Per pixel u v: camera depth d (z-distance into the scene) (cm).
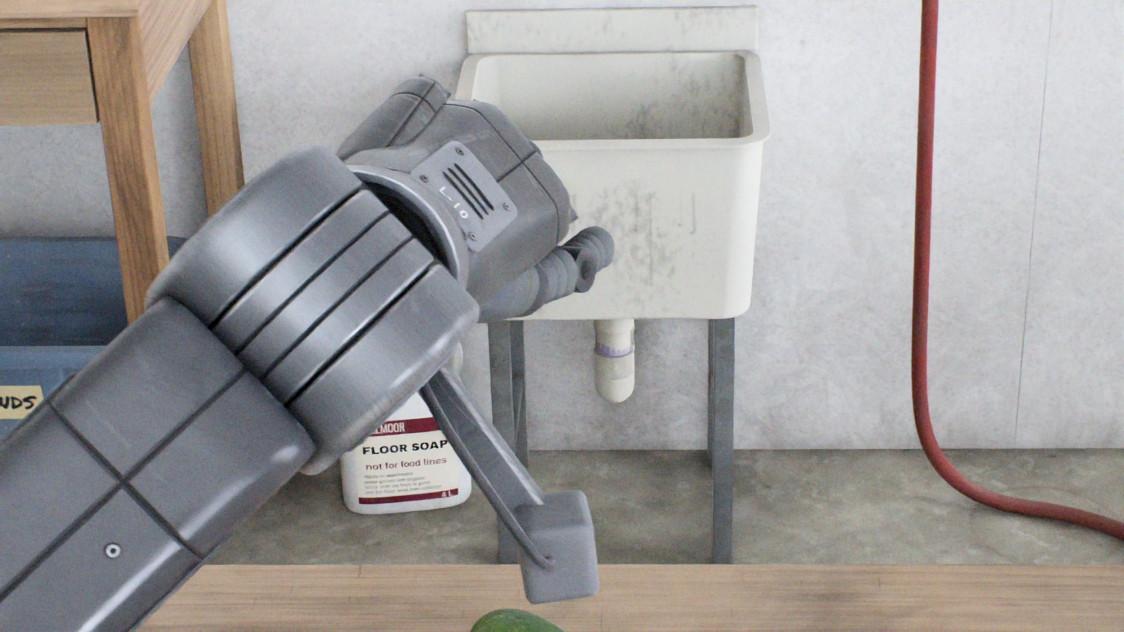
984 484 280.6
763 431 289.2
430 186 64.5
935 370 283.6
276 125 271.2
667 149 235.4
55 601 51.1
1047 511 271.4
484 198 68.3
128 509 52.0
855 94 265.8
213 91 260.7
